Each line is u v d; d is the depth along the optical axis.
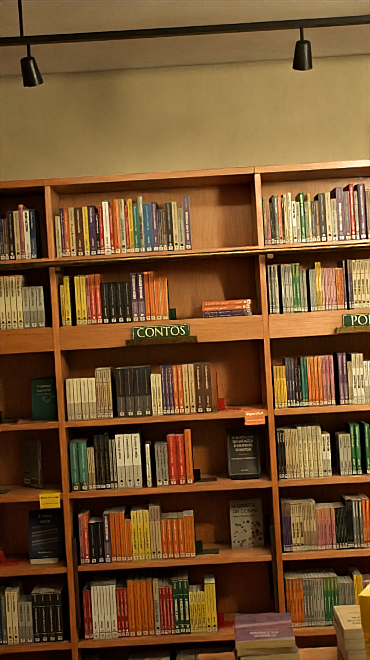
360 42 4.132
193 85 4.343
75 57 4.101
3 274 4.349
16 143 4.352
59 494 4.075
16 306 4.093
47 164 4.352
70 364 4.353
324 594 4.106
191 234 4.341
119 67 4.301
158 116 4.346
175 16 3.625
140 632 4.114
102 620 4.113
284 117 4.342
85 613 4.111
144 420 4.070
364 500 4.096
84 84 4.346
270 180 4.281
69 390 4.102
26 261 4.063
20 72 4.292
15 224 4.092
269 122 4.343
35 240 4.093
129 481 4.102
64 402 4.104
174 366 4.099
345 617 2.695
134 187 4.249
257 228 4.052
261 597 4.363
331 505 4.144
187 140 4.347
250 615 2.782
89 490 4.103
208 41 3.977
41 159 4.352
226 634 4.081
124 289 4.091
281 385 4.095
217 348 4.347
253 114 4.343
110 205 4.220
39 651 4.373
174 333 4.049
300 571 4.217
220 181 4.218
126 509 4.361
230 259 4.341
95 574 4.366
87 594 4.114
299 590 4.115
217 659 2.826
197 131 4.346
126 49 4.024
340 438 4.094
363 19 3.283
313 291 4.086
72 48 3.965
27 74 3.289
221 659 2.825
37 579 4.368
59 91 4.347
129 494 4.075
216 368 4.349
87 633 4.112
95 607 4.110
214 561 4.079
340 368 4.091
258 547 4.226
